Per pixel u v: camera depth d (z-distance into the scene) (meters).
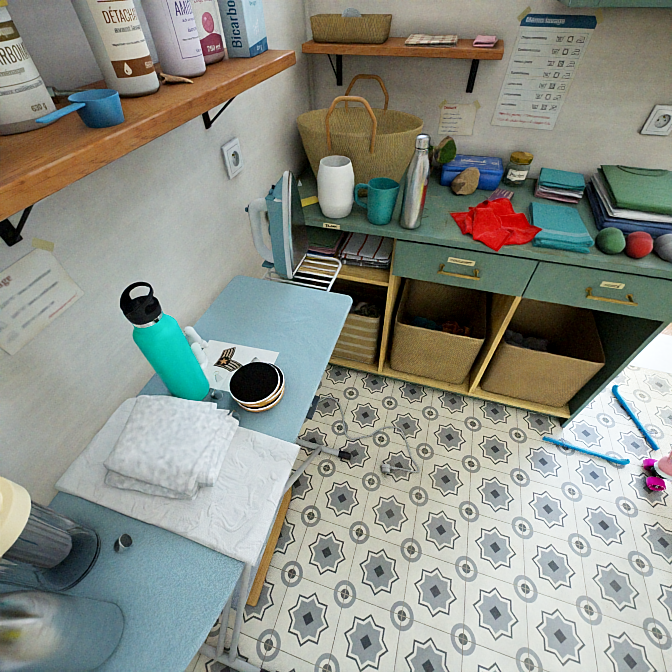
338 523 1.340
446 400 1.705
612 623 1.126
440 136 1.333
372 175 1.174
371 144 1.075
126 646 0.453
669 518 1.332
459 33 1.109
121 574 0.507
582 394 1.466
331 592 1.194
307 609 1.164
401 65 1.212
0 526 0.368
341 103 1.353
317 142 1.132
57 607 0.362
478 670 1.057
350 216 1.164
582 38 1.036
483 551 1.269
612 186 1.078
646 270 0.951
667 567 1.226
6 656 0.311
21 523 0.389
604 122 1.160
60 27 0.499
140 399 0.605
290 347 0.800
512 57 1.112
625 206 1.013
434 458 1.508
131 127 0.401
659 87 1.062
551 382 1.443
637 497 1.385
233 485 0.588
